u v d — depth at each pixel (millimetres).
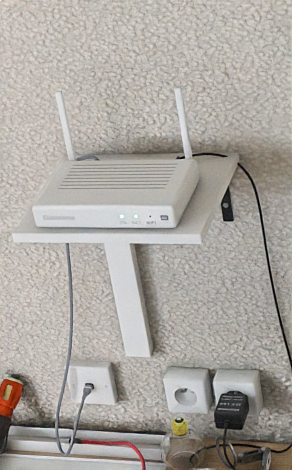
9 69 2157
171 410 2364
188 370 2342
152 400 2418
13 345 2455
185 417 2414
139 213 1938
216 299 2260
